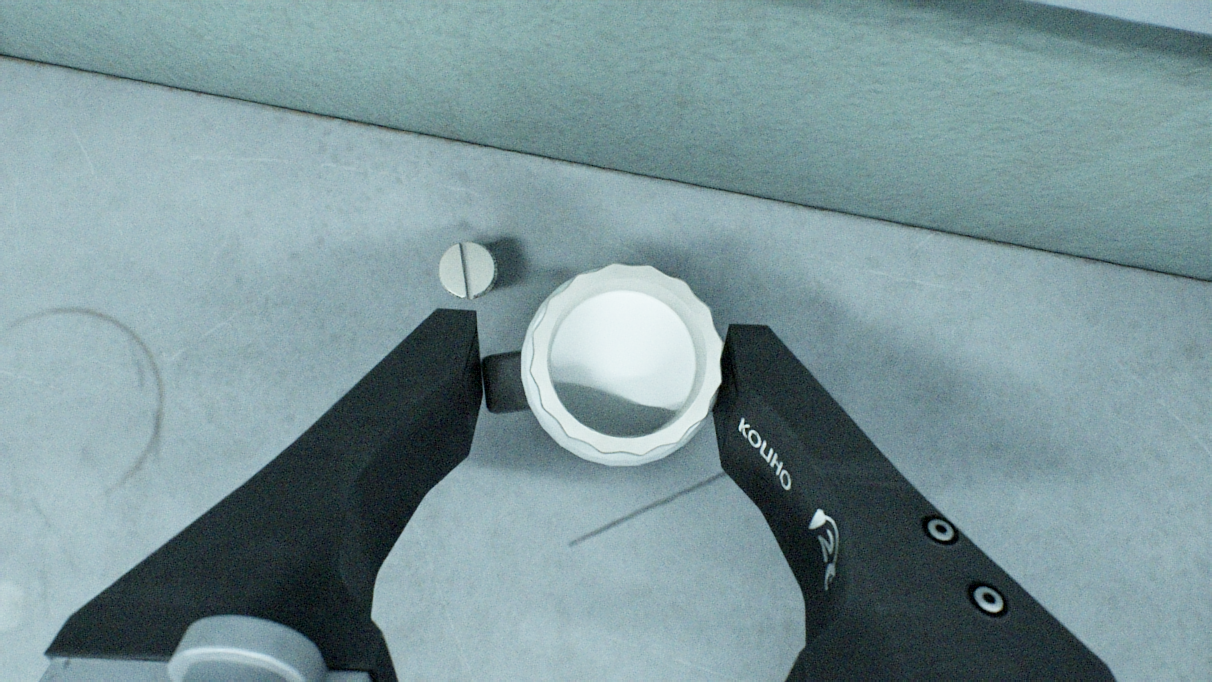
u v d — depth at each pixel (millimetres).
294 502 102
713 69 134
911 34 112
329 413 117
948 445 189
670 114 157
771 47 123
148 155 193
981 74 120
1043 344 193
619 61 138
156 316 188
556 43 136
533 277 192
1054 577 186
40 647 178
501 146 197
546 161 196
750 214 195
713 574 184
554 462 186
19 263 189
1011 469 189
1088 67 112
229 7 146
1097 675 87
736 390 133
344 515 101
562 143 186
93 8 158
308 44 156
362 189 194
